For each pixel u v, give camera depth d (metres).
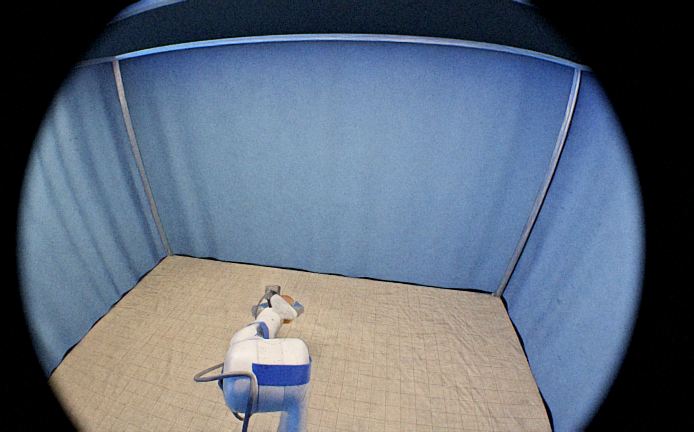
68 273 1.004
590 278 0.758
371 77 0.964
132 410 0.836
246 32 0.993
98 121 1.051
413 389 0.949
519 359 1.039
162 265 1.531
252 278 1.454
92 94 0.987
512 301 1.246
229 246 1.521
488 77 0.892
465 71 0.901
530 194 1.087
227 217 1.418
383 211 1.252
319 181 1.219
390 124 1.048
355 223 1.295
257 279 1.448
